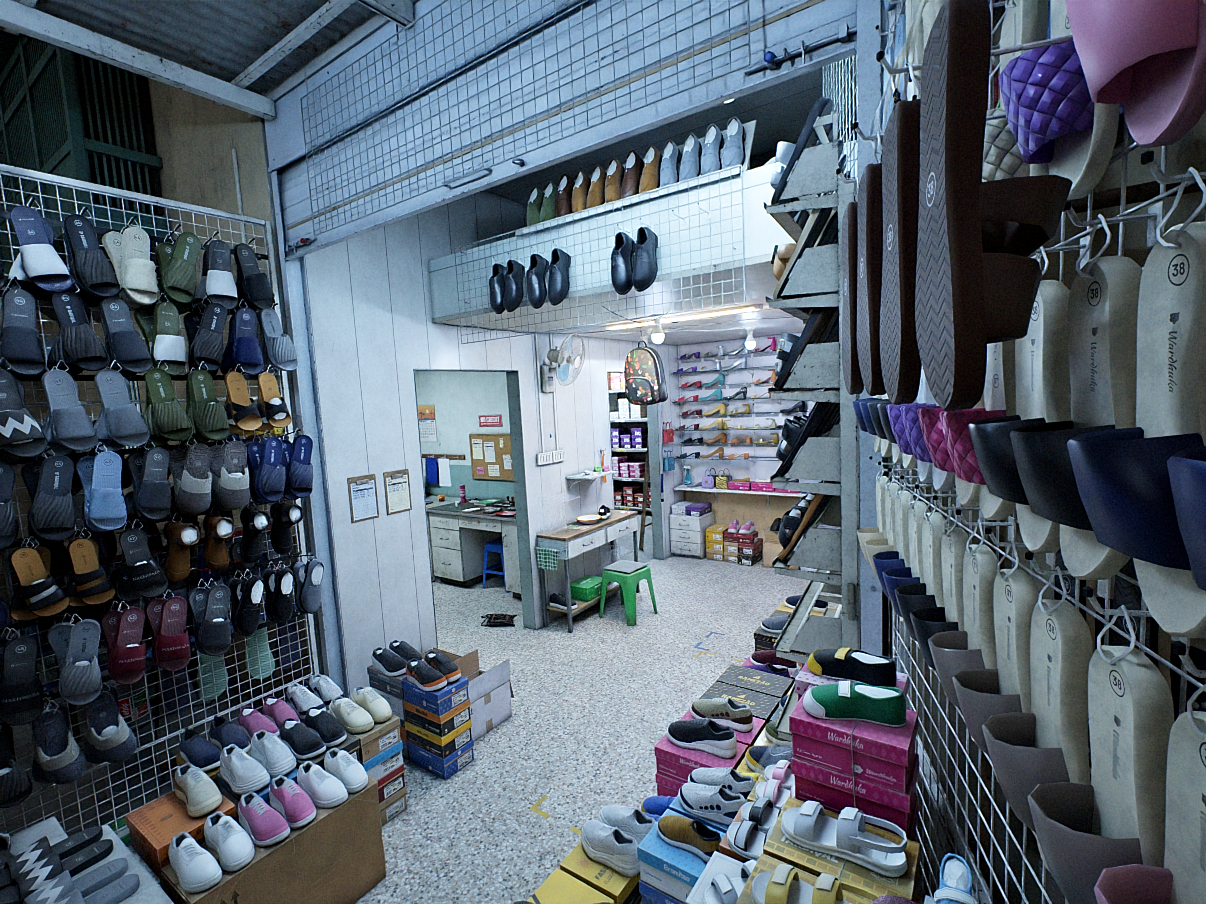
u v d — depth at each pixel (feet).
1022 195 1.106
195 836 6.220
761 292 10.385
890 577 3.219
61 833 6.593
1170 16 1.180
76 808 8.849
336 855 6.667
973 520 4.169
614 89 5.338
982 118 1.114
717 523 21.070
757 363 19.457
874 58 4.220
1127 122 1.386
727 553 19.729
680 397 21.266
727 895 3.624
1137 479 1.129
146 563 7.007
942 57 1.141
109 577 7.591
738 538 19.481
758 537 20.217
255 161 9.399
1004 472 1.750
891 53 3.728
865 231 1.993
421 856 7.540
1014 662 1.976
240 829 6.071
